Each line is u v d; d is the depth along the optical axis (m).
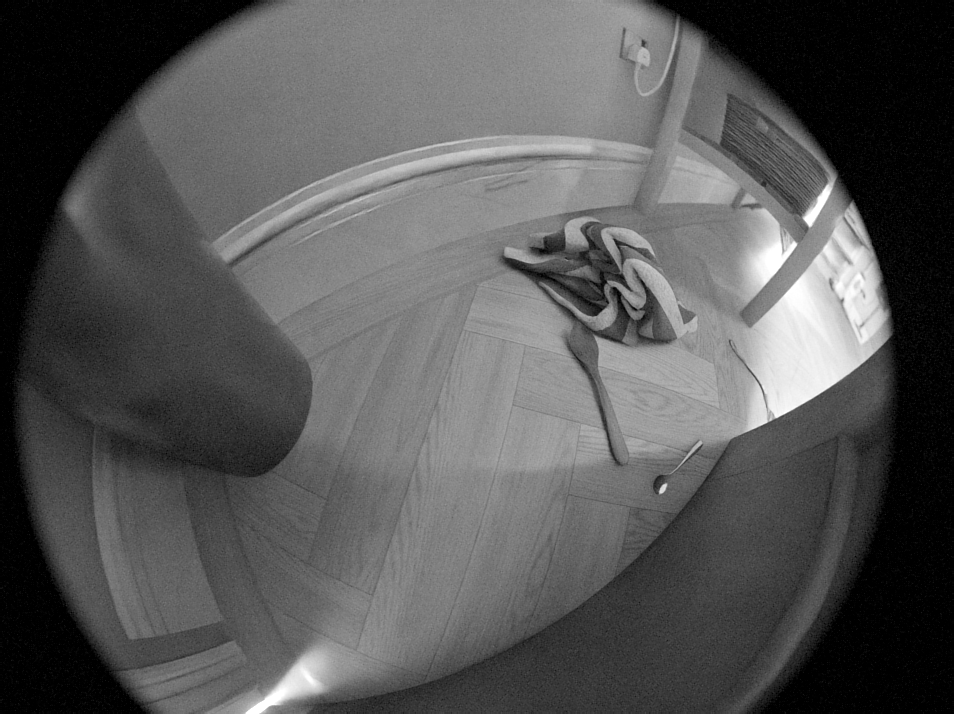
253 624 0.224
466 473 0.309
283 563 0.266
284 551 0.273
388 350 0.374
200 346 0.156
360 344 0.380
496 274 0.423
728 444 0.287
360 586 0.259
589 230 0.342
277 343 0.274
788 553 0.062
